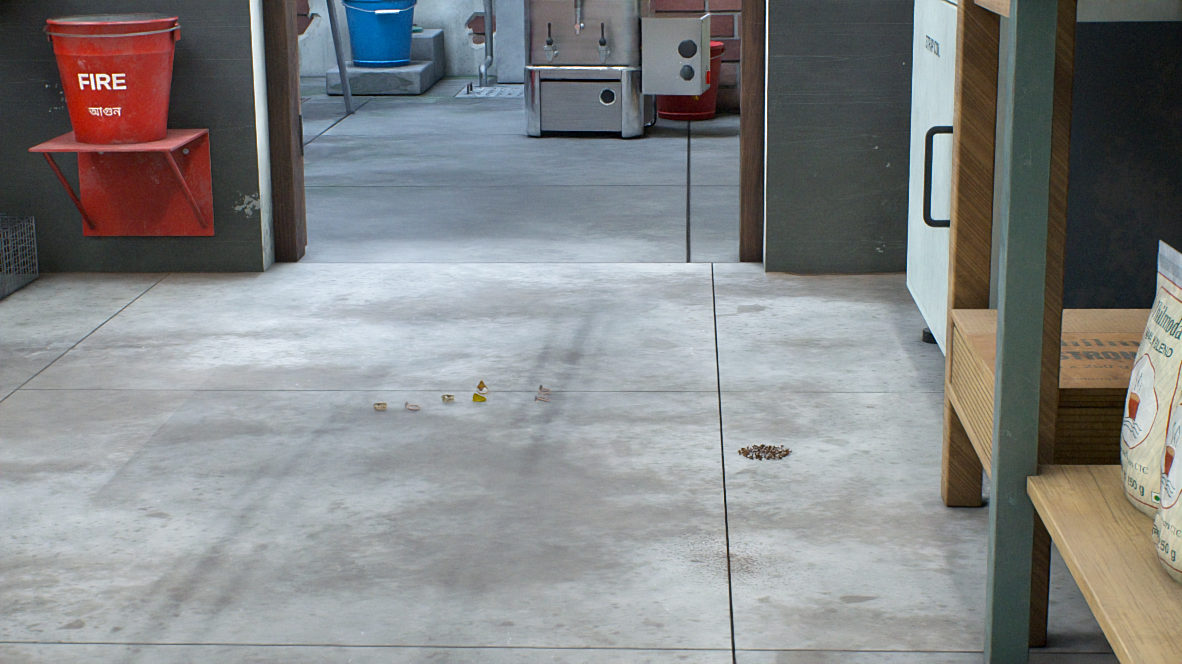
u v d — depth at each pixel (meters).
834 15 3.877
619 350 3.356
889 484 2.601
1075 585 2.224
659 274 3.996
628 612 2.157
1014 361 1.890
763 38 4.003
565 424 2.904
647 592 2.217
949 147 2.849
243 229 4.042
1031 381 1.894
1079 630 2.092
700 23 5.943
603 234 4.455
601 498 2.555
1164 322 1.793
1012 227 1.860
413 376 3.195
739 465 2.693
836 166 3.948
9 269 4.089
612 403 3.018
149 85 3.756
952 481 2.494
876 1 3.866
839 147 3.938
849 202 3.964
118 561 2.337
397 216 4.724
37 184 4.042
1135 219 2.501
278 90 4.081
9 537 2.427
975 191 2.405
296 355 3.346
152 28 3.723
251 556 2.349
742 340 3.420
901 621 2.123
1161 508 1.650
